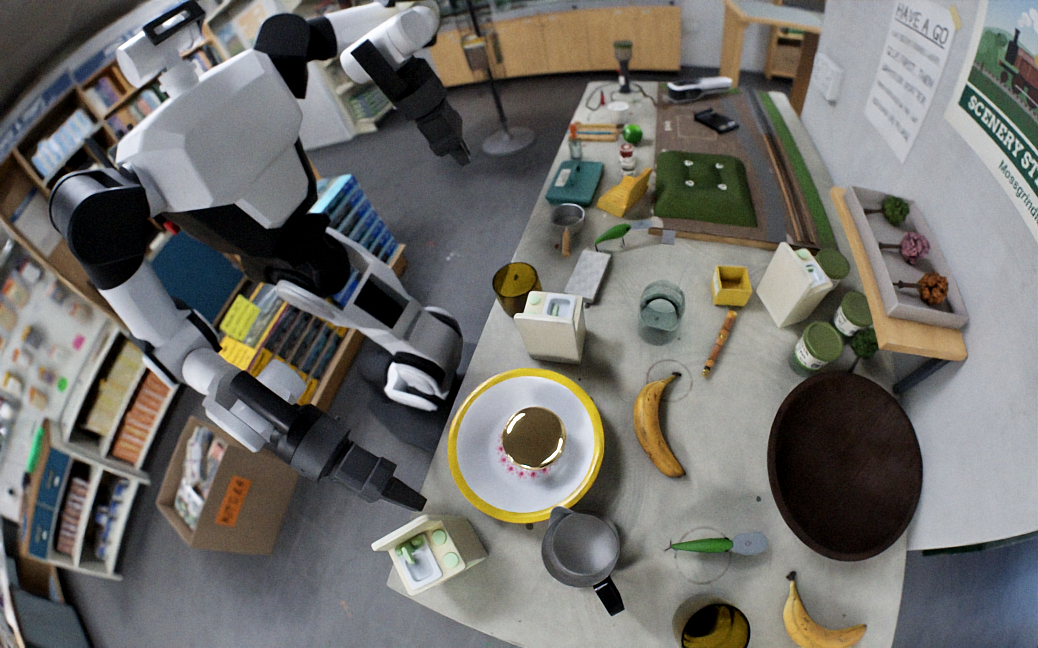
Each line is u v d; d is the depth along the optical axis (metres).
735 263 0.584
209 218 0.376
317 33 0.450
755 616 0.288
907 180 0.377
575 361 0.533
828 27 0.543
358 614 0.976
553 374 0.490
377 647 0.895
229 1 1.907
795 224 0.570
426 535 0.356
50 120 0.710
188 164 0.297
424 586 0.321
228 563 1.131
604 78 3.027
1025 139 0.111
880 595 0.236
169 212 0.362
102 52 0.834
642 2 2.307
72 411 1.056
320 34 0.451
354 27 0.483
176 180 0.298
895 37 0.311
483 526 0.433
